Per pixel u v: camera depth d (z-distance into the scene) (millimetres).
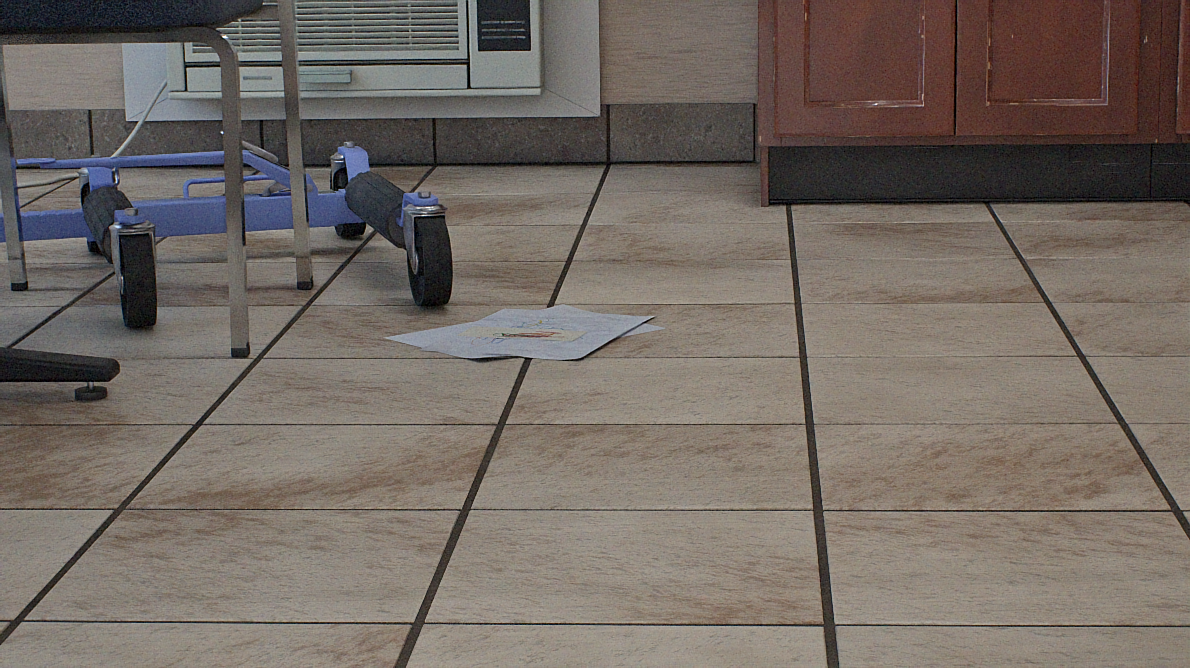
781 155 4095
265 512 2298
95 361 2769
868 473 2398
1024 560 2109
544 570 2103
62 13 2901
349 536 2215
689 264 3553
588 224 3934
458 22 4487
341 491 2366
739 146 4593
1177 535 2176
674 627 1949
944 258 3572
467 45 4498
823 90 3993
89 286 3462
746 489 2348
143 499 2348
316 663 1879
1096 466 2409
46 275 3554
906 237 3752
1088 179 4070
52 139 4675
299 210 3371
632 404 2700
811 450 2497
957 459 2444
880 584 2049
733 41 4561
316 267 3583
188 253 3719
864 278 3421
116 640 1940
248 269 3575
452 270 3209
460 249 3715
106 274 3554
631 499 2320
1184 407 2643
